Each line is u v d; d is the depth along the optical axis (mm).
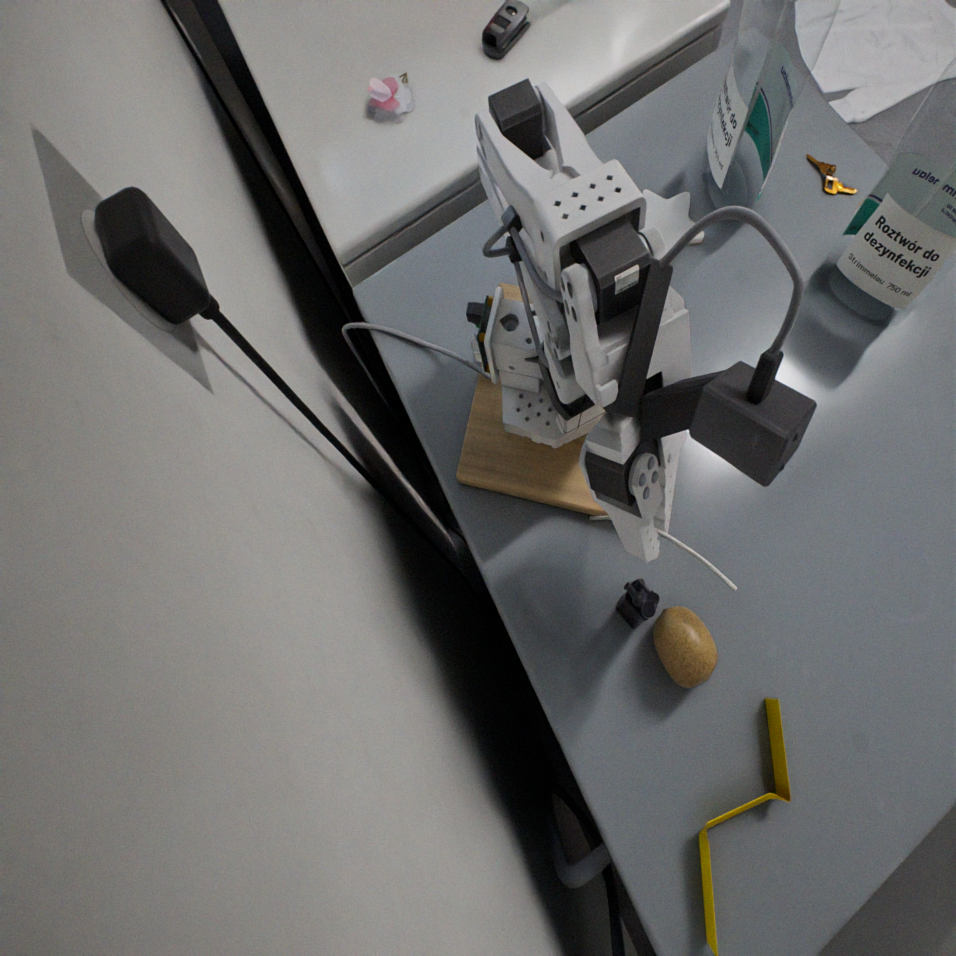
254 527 221
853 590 374
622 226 222
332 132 529
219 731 141
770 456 195
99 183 230
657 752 347
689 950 314
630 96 575
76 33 294
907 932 380
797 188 485
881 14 1759
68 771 96
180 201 341
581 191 228
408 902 200
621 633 371
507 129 281
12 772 87
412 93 542
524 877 401
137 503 152
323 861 159
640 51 548
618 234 220
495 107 281
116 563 132
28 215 166
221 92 897
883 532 386
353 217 495
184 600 152
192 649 146
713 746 347
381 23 577
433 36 567
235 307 352
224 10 595
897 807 332
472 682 590
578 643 370
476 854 311
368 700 257
